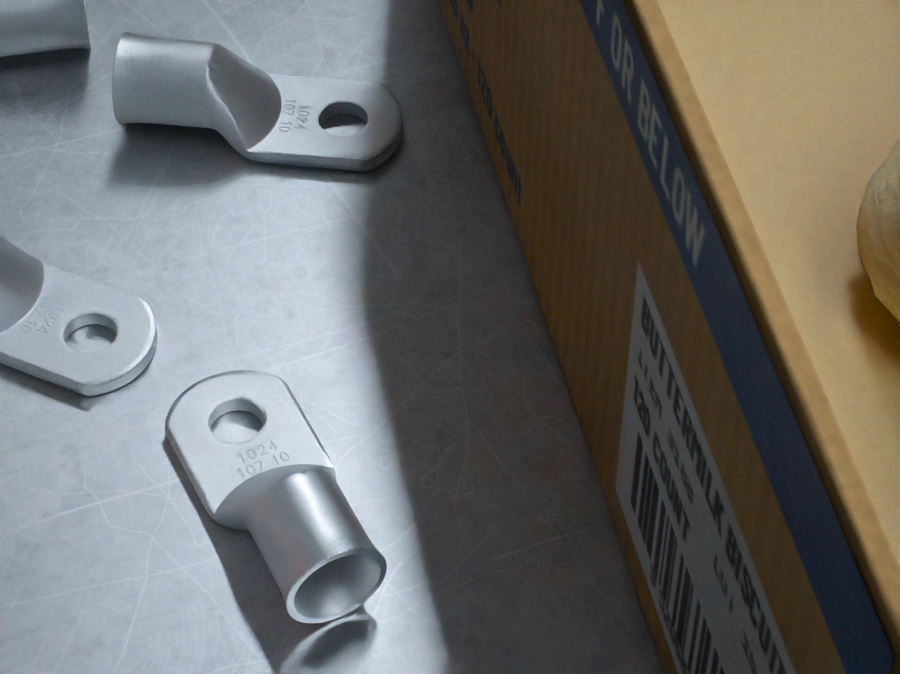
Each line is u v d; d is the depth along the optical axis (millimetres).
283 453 429
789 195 413
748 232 313
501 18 446
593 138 384
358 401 442
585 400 427
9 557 418
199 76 476
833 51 438
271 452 429
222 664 403
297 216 474
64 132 490
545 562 417
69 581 414
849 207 411
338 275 463
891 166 396
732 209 316
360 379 446
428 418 439
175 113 480
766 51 438
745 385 317
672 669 392
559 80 403
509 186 467
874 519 282
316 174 482
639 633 407
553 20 400
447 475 430
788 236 406
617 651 405
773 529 315
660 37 339
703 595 361
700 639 368
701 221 325
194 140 489
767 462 312
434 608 411
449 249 468
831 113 427
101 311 452
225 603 411
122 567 416
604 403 411
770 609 323
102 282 462
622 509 411
